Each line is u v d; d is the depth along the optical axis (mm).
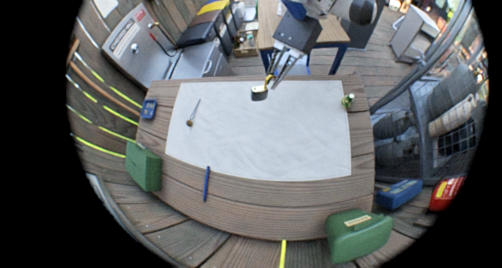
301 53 275
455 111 169
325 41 486
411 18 939
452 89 213
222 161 323
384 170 780
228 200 260
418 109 421
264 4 676
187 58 1004
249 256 107
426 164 261
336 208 224
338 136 334
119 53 404
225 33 1515
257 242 182
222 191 275
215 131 371
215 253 92
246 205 253
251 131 366
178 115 404
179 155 328
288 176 294
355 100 382
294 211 237
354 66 1482
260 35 529
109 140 297
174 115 405
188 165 313
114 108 412
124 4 367
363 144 310
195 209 230
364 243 62
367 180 251
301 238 179
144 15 613
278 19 580
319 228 194
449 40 169
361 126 338
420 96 453
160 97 454
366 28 1290
